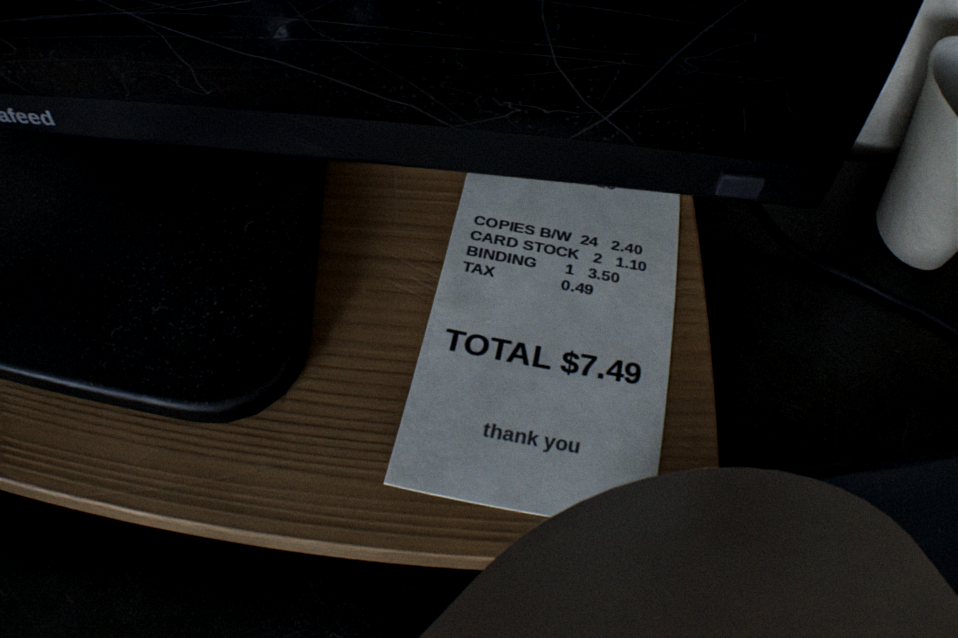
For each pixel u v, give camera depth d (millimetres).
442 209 286
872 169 411
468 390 241
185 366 235
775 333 349
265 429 235
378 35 188
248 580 287
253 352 238
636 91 189
